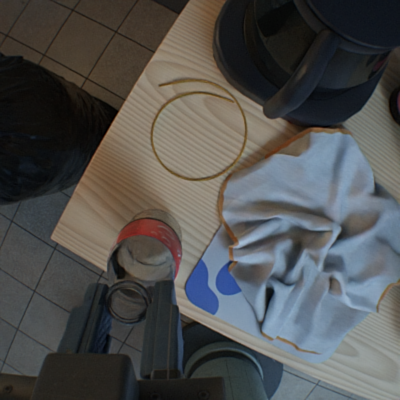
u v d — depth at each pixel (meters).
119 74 1.237
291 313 0.396
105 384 0.103
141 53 1.233
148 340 0.163
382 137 0.396
